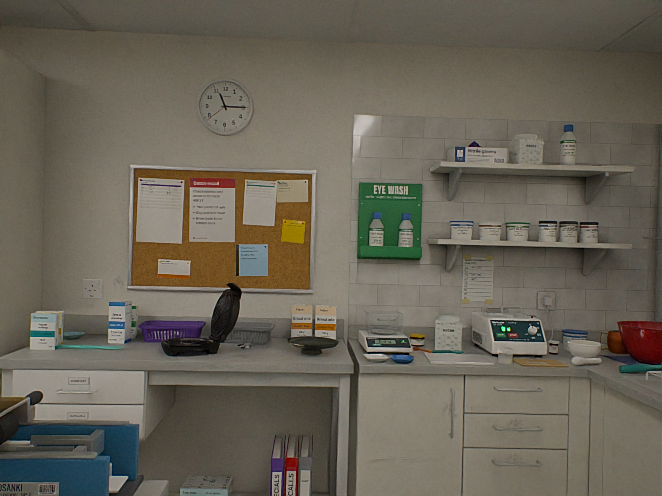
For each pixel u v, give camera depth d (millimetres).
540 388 2247
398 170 2833
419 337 2631
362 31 2680
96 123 2777
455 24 2571
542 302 2858
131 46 2781
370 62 2830
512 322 2508
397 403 2244
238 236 2798
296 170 2802
